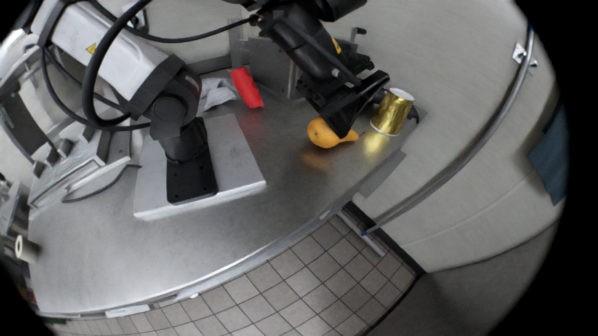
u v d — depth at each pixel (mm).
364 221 994
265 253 717
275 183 237
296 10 114
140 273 132
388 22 354
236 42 425
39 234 102
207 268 152
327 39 142
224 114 362
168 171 223
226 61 609
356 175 245
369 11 374
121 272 126
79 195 197
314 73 176
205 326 523
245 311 625
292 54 161
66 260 101
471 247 340
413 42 335
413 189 600
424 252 610
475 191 333
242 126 329
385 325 405
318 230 995
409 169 588
